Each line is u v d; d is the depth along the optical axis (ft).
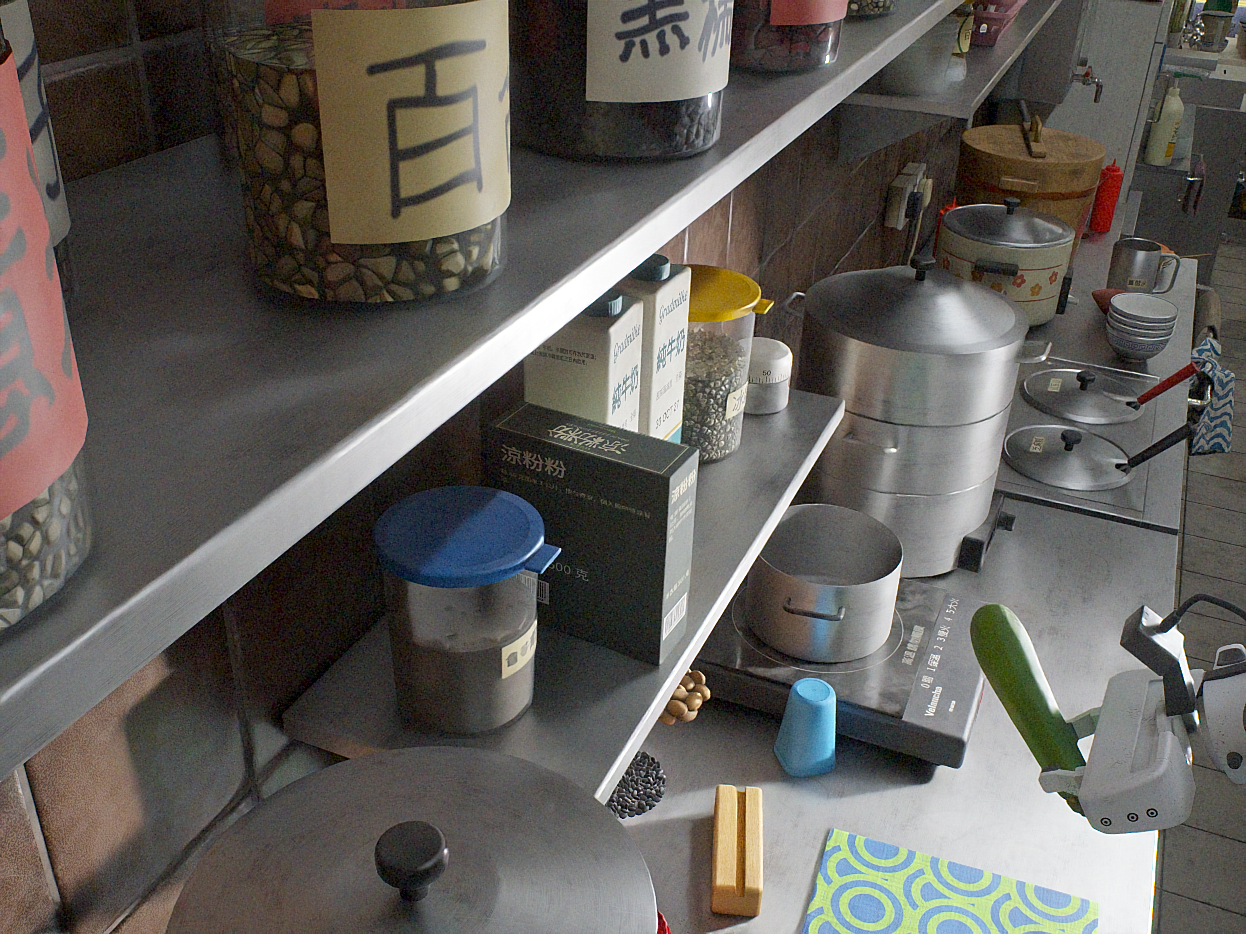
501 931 1.872
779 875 4.224
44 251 0.861
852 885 4.185
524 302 1.467
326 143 1.312
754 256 5.383
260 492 1.073
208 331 1.365
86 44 1.807
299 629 2.683
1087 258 9.773
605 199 1.823
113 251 1.571
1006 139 9.345
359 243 1.367
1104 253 9.890
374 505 2.871
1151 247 8.873
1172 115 12.643
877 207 7.754
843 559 5.336
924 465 5.419
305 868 1.974
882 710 4.676
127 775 2.259
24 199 0.826
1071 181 8.942
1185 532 11.485
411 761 2.229
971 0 6.484
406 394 1.248
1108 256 9.830
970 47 7.063
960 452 5.424
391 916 1.879
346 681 2.770
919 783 4.630
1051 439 6.977
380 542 2.473
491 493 2.652
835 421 4.004
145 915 2.401
